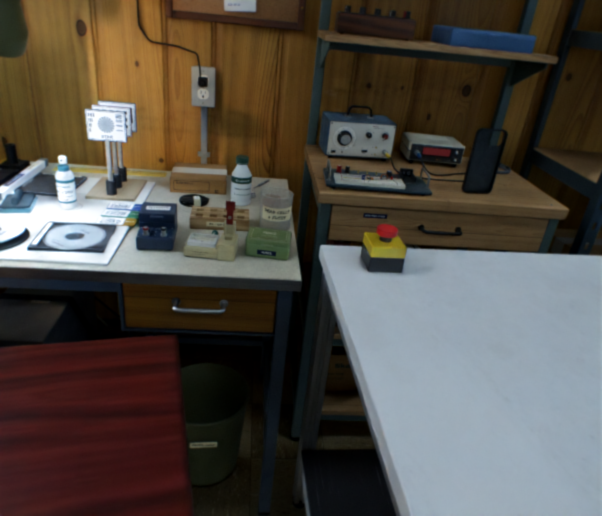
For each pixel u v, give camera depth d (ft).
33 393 1.666
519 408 2.124
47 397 1.656
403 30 4.222
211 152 5.330
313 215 5.745
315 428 4.012
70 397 1.665
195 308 3.321
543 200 4.182
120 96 4.996
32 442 1.491
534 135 5.315
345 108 5.189
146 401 1.681
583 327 2.759
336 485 3.838
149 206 3.508
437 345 2.475
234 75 4.968
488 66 5.080
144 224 3.430
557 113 5.350
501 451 1.900
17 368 1.764
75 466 1.431
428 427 1.975
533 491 1.750
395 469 1.786
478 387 2.220
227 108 5.116
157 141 5.232
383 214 3.986
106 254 3.197
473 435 1.960
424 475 1.767
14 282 3.156
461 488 1.733
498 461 1.855
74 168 4.633
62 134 5.138
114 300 6.122
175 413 1.646
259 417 5.400
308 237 5.876
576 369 2.409
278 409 3.793
